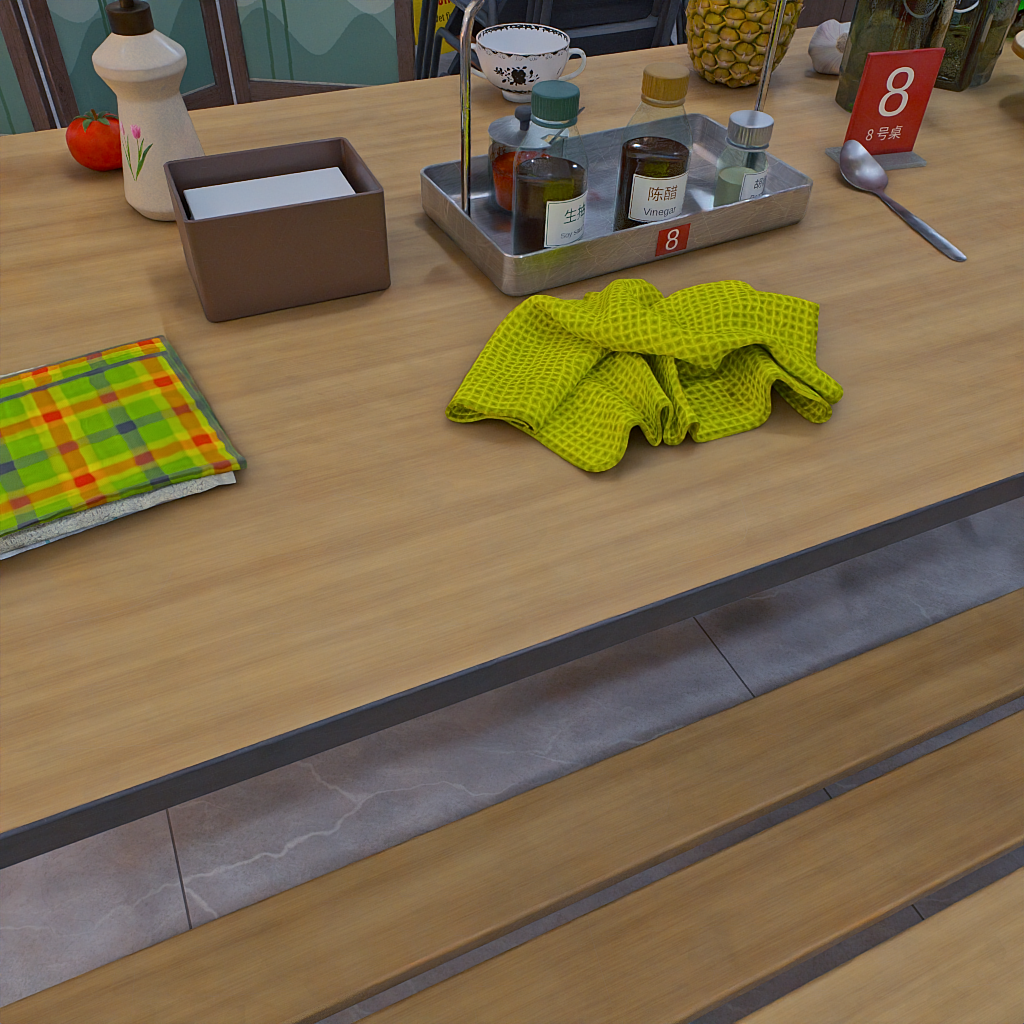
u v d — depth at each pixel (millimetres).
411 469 546
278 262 640
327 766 1236
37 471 521
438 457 554
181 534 503
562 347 618
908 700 807
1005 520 1610
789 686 815
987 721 1311
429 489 534
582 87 1002
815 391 606
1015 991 636
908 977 641
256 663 443
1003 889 687
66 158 843
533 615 468
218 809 1188
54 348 627
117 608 465
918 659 840
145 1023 609
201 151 750
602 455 547
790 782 747
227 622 460
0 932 1072
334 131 901
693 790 740
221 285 635
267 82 1972
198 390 585
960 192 834
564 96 621
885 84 828
